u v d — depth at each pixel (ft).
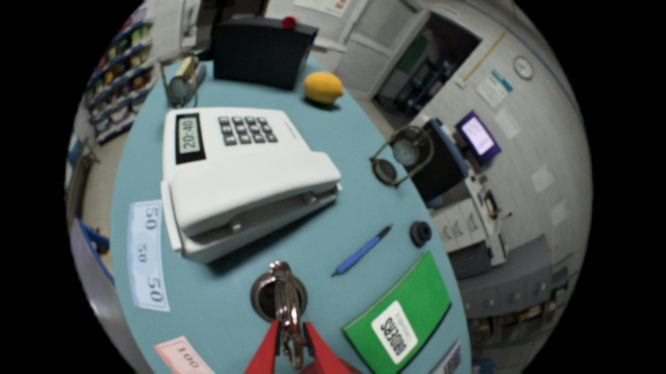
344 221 0.761
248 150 0.565
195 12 5.523
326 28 4.265
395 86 8.791
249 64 0.866
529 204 2.507
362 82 7.054
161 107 0.605
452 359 0.456
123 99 1.407
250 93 0.950
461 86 3.844
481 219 3.139
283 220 0.537
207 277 0.428
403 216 0.929
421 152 2.934
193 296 0.365
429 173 2.817
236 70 0.887
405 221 0.916
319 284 0.581
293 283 0.237
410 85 9.017
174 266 0.379
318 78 0.948
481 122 3.448
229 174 0.344
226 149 0.504
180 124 0.409
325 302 0.552
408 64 7.048
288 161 0.477
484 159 3.637
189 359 0.196
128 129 2.242
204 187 0.294
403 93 9.670
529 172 2.412
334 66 4.811
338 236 0.713
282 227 0.639
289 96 1.079
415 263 0.793
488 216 3.171
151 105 0.567
